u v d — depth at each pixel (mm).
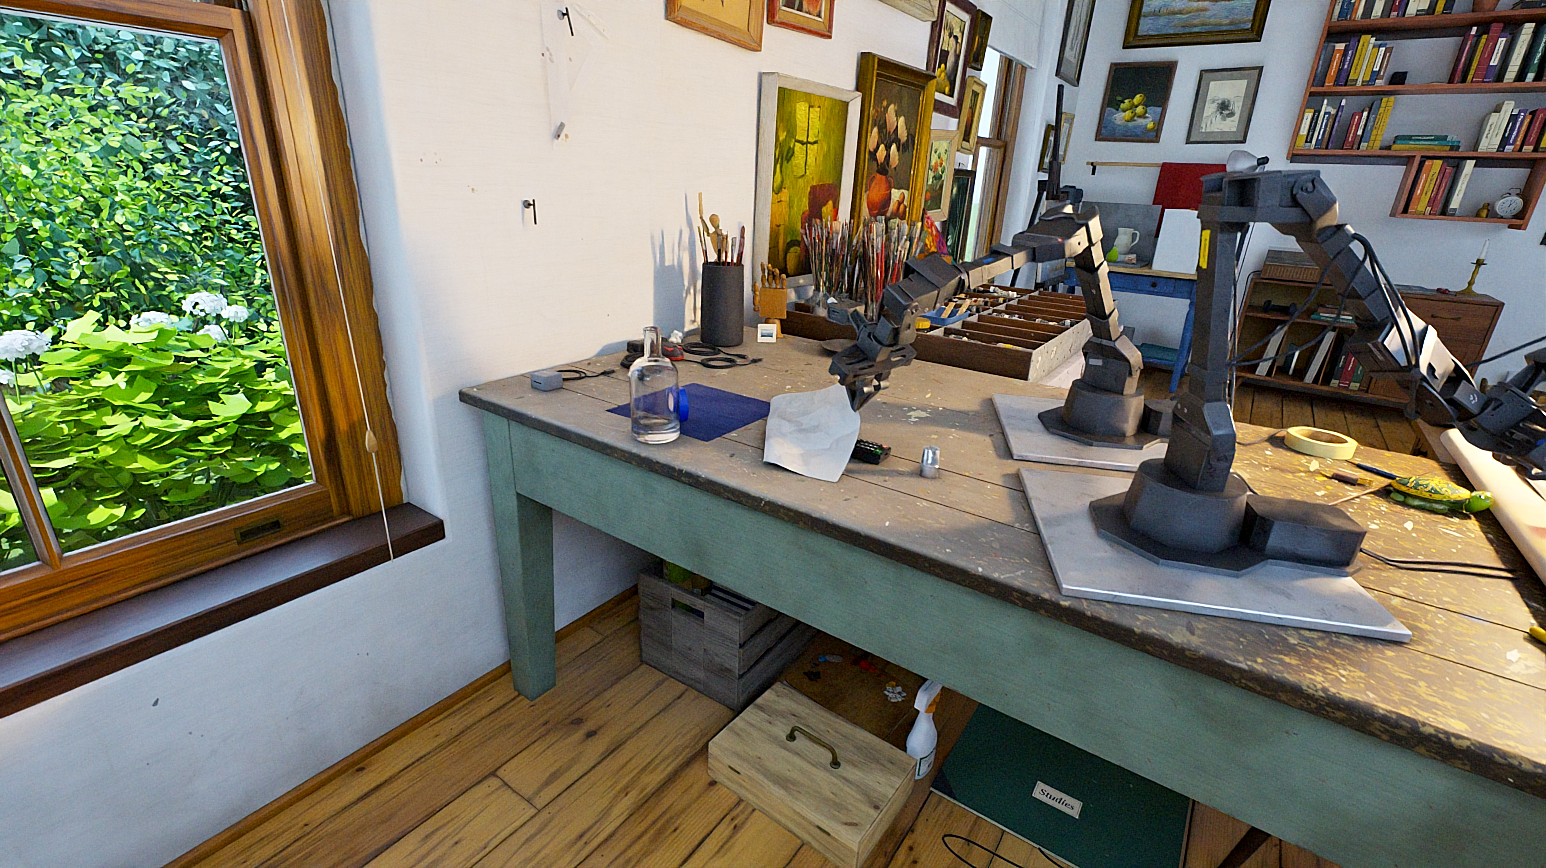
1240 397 4342
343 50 1219
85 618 1118
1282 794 714
